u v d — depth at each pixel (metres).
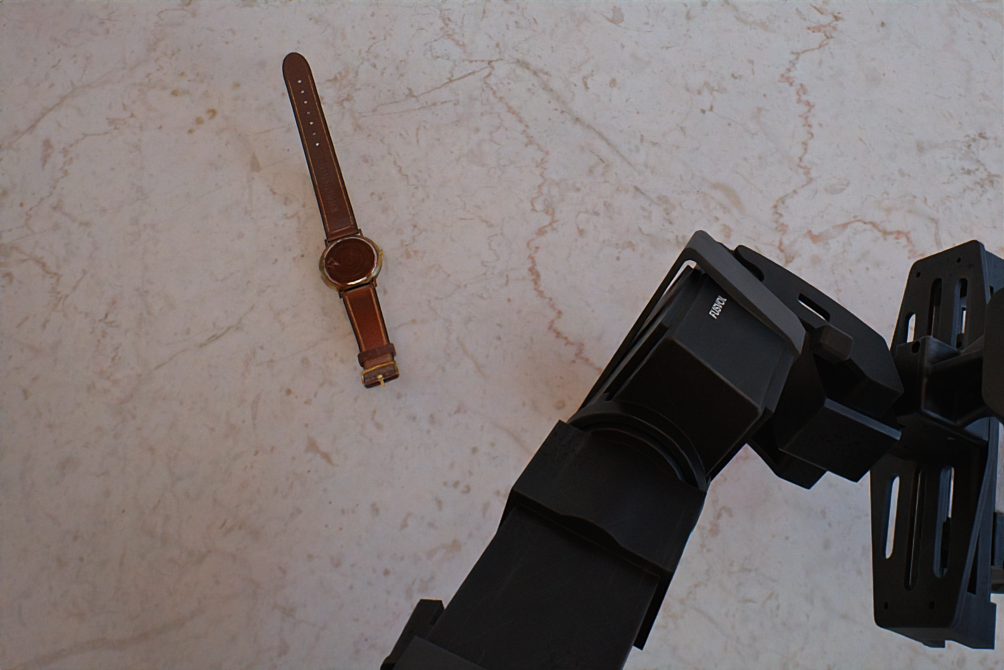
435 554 0.521
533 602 0.254
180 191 0.631
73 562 0.514
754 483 0.544
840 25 0.716
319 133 0.635
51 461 0.541
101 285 0.595
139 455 0.543
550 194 0.637
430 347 0.580
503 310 0.594
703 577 0.518
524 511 0.279
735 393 0.301
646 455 0.304
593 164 0.649
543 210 0.630
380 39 0.699
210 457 0.544
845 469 0.396
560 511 0.278
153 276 0.599
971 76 0.695
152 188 0.631
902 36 0.713
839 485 0.545
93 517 0.526
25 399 0.558
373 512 0.531
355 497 0.535
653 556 0.273
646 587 0.267
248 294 0.595
